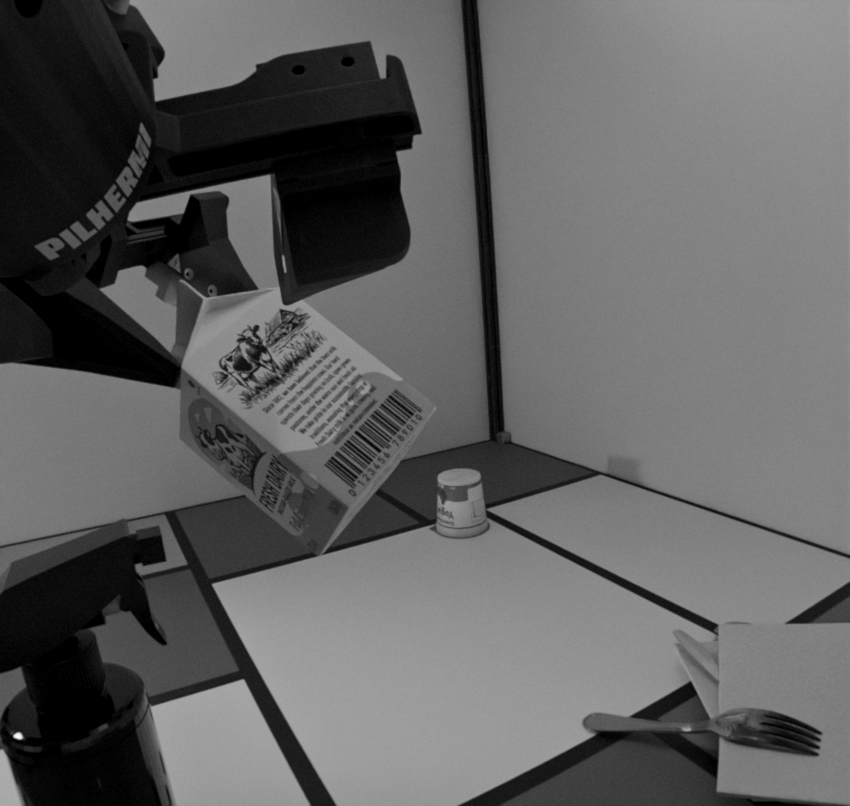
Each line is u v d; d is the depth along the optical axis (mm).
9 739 235
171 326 906
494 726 452
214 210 322
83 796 237
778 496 708
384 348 1069
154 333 896
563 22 879
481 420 1178
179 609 650
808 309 644
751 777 342
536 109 965
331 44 955
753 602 576
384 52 997
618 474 940
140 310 883
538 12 919
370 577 701
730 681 420
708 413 782
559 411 1038
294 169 151
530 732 442
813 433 660
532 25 936
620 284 879
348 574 711
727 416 758
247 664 549
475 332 1147
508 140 1037
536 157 985
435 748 434
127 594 260
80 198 115
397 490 966
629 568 670
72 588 245
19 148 96
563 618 589
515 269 1079
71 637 255
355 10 964
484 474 1007
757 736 360
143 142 126
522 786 392
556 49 902
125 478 902
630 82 798
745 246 699
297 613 634
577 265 948
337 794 396
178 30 849
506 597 637
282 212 167
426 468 1058
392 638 580
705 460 796
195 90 873
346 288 1024
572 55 877
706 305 760
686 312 789
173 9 841
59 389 844
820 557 642
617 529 769
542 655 535
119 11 248
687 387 806
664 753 406
